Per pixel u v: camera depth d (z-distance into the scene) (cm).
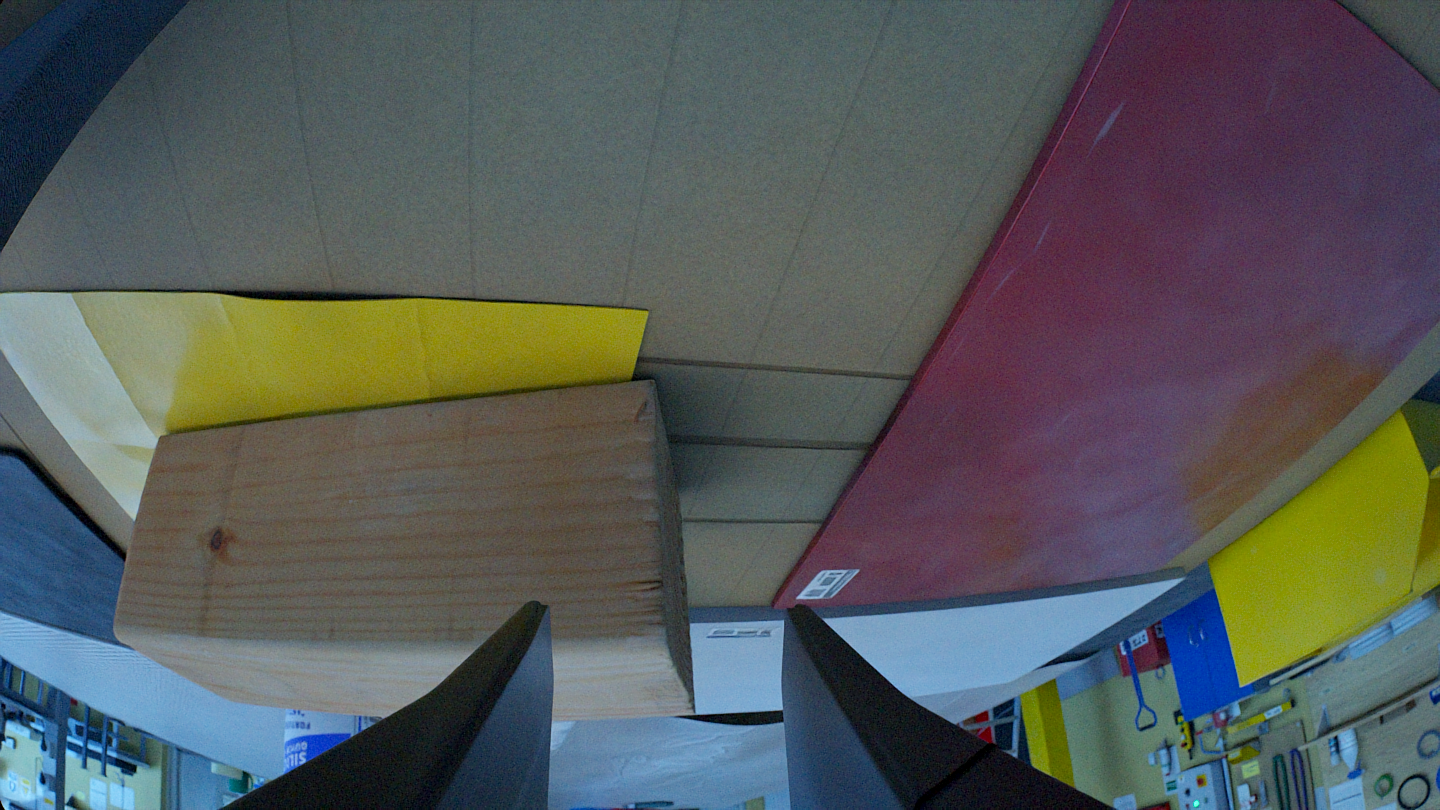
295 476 21.7
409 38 13.0
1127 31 13.4
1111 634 74.3
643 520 20.4
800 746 7.7
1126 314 22.1
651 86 15.0
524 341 21.5
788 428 27.0
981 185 18.0
